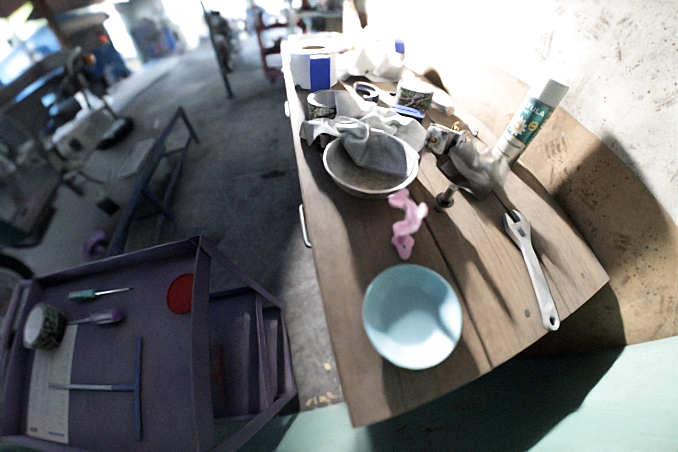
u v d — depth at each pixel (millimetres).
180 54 4667
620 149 213
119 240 767
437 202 299
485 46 414
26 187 514
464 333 220
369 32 936
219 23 2436
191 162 1636
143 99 2675
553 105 268
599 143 247
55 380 197
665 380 100
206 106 2269
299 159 374
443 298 232
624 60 158
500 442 207
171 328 301
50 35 1484
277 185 1487
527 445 172
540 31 271
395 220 306
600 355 256
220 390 476
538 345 439
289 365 760
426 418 388
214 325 584
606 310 267
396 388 189
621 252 238
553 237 301
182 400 241
